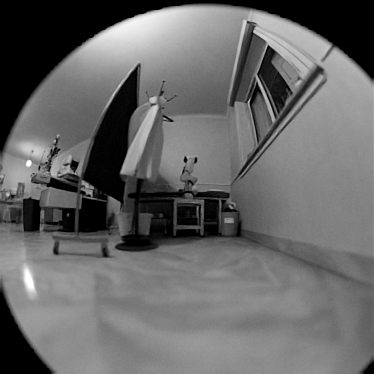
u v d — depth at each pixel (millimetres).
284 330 151
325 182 397
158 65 997
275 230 890
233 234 1672
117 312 184
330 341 78
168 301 268
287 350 103
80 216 1400
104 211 2039
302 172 554
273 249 857
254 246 1000
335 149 296
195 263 587
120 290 273
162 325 181
